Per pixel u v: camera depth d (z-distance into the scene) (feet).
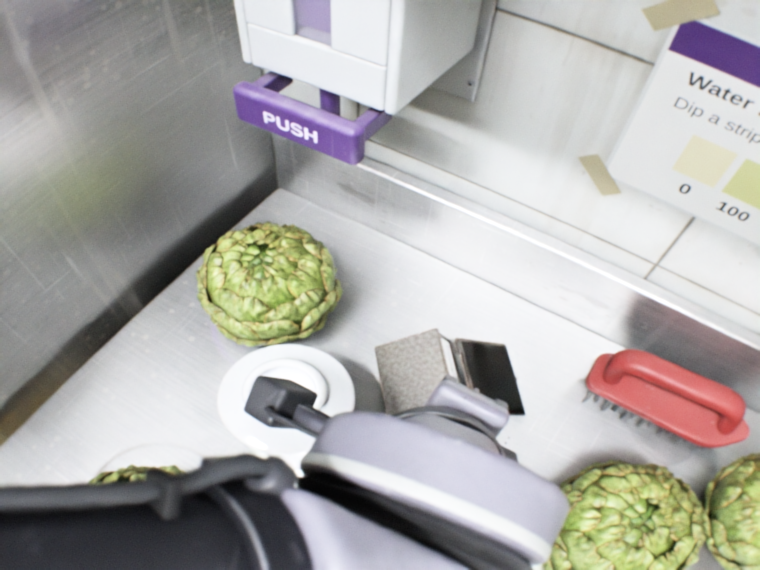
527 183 1.731
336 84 1.271
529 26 1.301
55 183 1.467
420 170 1.944
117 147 1.583
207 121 1.843
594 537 1.372
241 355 1.941
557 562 1.421
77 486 0.390
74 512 0.391
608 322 1.929
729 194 1.352
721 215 1.415
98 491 0.396
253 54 1.326
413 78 1.229
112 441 1.764
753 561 1.362
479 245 1.978
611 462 1.555
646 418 1.738
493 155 1.714
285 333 1.804
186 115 1.744
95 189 1.605
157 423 1.803
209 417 1.820
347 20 1.102
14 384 1.745
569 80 1.366
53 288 1.680
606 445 1.788
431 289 2.095
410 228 2.112
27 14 1.106
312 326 1.842
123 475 1.462
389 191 2.002
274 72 1.392
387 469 0.578
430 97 1.657
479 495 0.559
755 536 1.364
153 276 2.086
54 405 1.821
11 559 0.325
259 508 0.463
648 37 1.161
